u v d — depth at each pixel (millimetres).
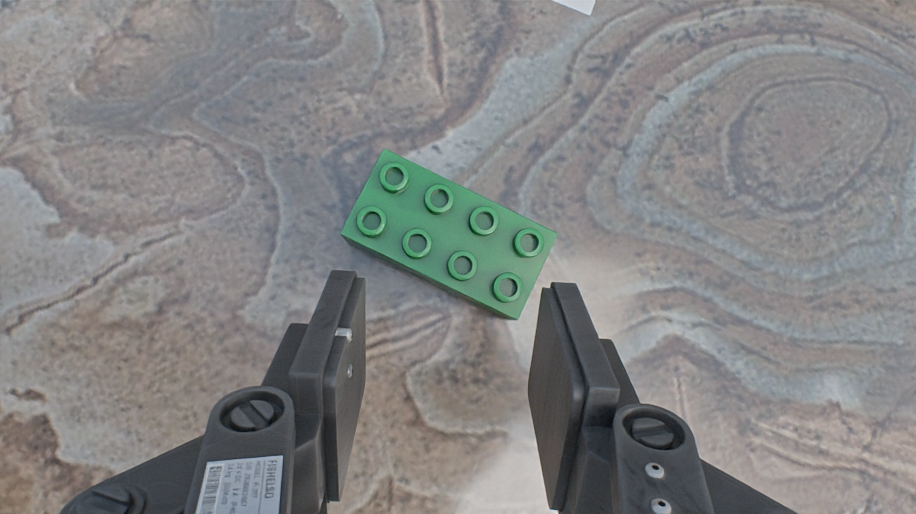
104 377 194
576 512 97
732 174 218
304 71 210
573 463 100
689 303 212
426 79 213
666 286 212
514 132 214
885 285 218
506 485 200
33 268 196
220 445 79
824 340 214
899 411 213
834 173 221
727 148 219
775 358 212
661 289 211
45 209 199
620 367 112
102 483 79
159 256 200
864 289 217
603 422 96
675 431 91
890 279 218
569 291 122
